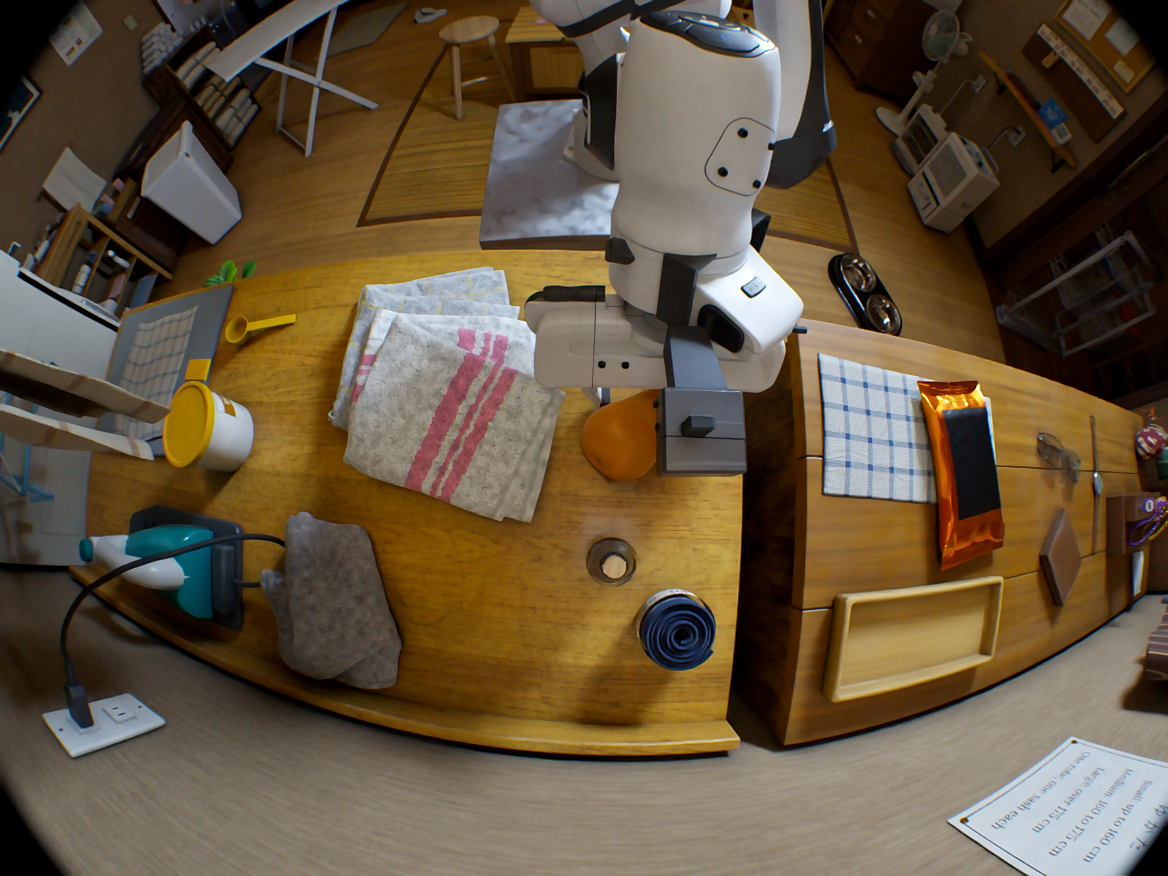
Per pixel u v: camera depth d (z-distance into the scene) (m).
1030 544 0.344
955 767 0.203
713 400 0.206
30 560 0.224
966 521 0.324
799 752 0.308
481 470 0.366
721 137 0.158
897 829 0.158
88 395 0.094
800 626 0.333
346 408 0.373
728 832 0.205
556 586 0.384
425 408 0.354
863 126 1.603
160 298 1.368
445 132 1.502
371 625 0.334
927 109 1.214
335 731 0.292
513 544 0.390
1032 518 0.350
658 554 0.391
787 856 0.167
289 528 0.333
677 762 0.316
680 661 0.317
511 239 0.617
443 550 0.387
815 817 0.203
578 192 0.634
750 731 0.368
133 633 0.291
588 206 0.629
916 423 0.364
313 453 0.401
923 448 0.360
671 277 0.226
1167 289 0.666
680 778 0.287
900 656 0.319
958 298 1.416
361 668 0.345
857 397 0.366
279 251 1.393
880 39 1.240
